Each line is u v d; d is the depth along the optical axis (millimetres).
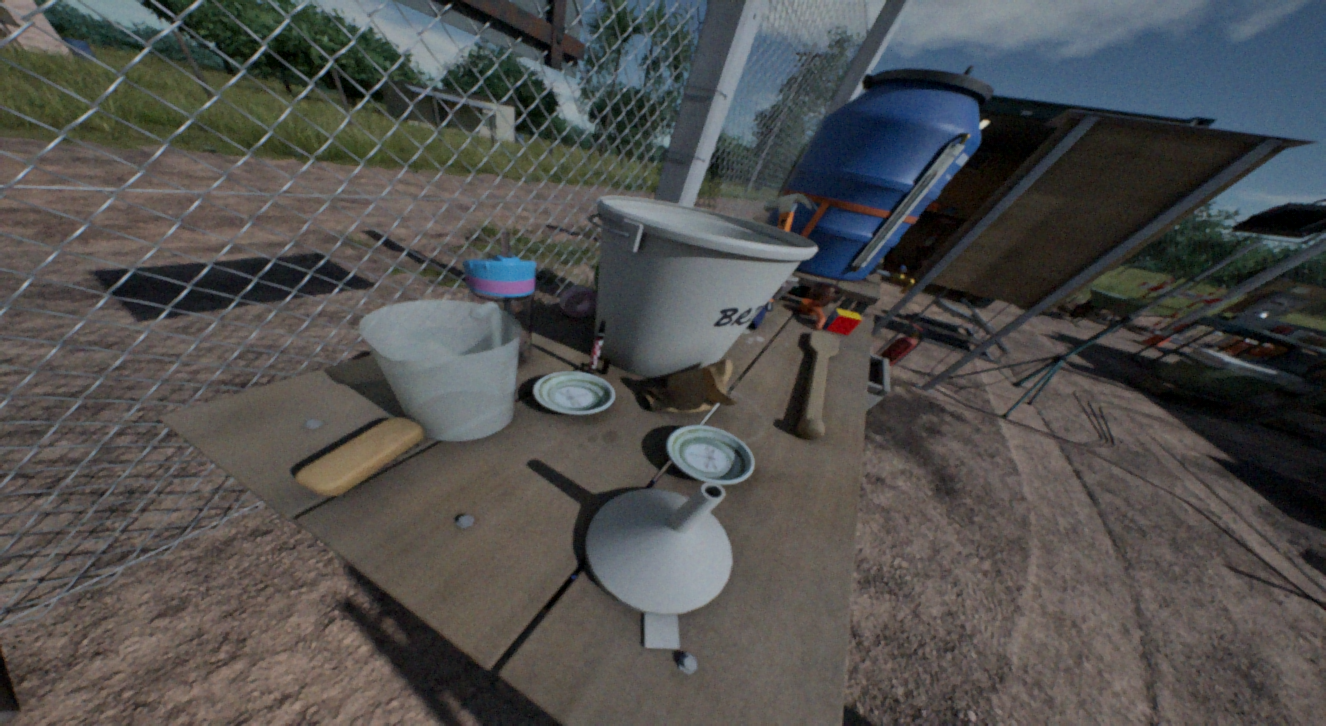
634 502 290
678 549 241
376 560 242
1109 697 829
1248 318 3162
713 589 253
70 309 1310
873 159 1095
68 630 606
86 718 531
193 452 923
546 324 595
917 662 816
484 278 350
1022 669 846
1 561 667
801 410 512
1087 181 1378
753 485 368
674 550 241
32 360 1079
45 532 718
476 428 335
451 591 235
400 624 697
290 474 283
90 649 592
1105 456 1841
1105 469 1727
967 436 1750
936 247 6576
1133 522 1412
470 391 288
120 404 1005
